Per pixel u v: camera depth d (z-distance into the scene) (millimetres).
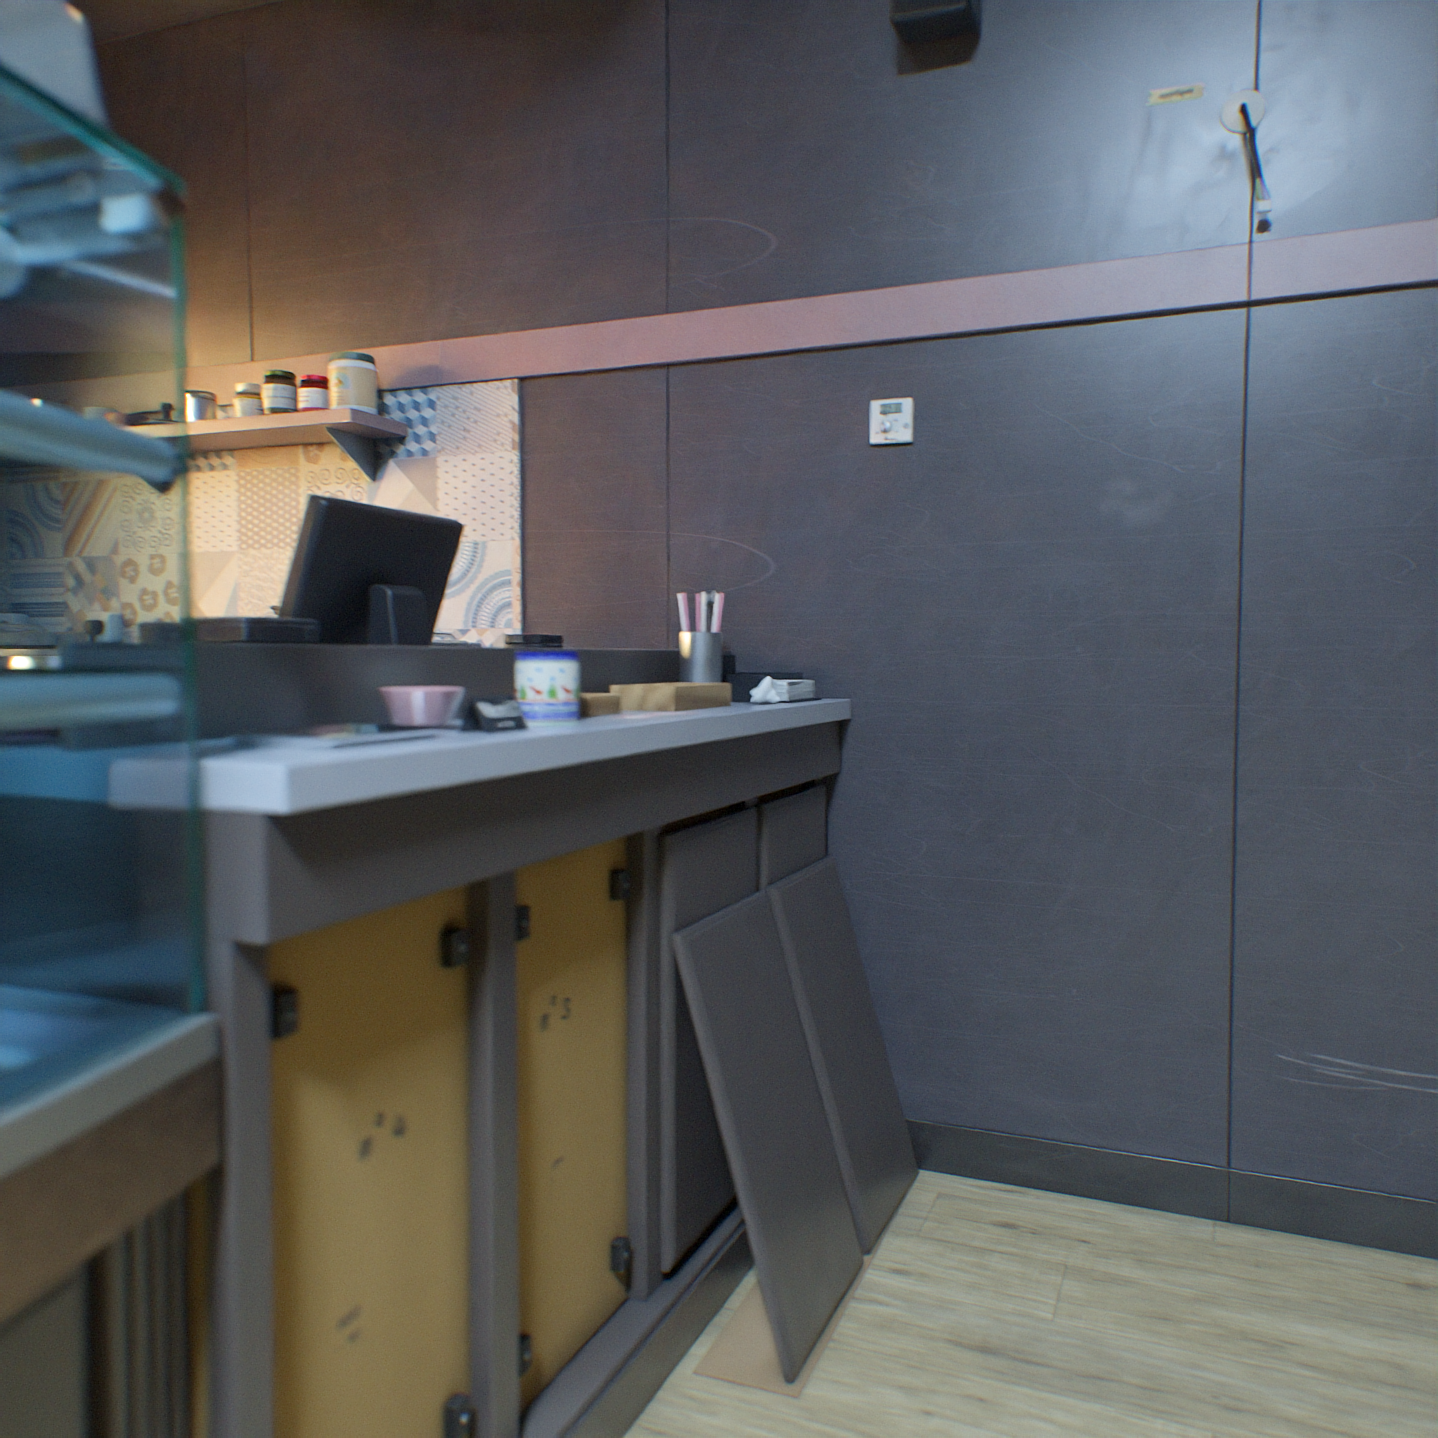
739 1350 1828
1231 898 2233
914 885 2459
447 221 2804
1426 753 2104
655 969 1784
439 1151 1351
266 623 1653
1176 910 2270
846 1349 1837
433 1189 1342
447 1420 1369
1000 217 2332
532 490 2753
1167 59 2208
